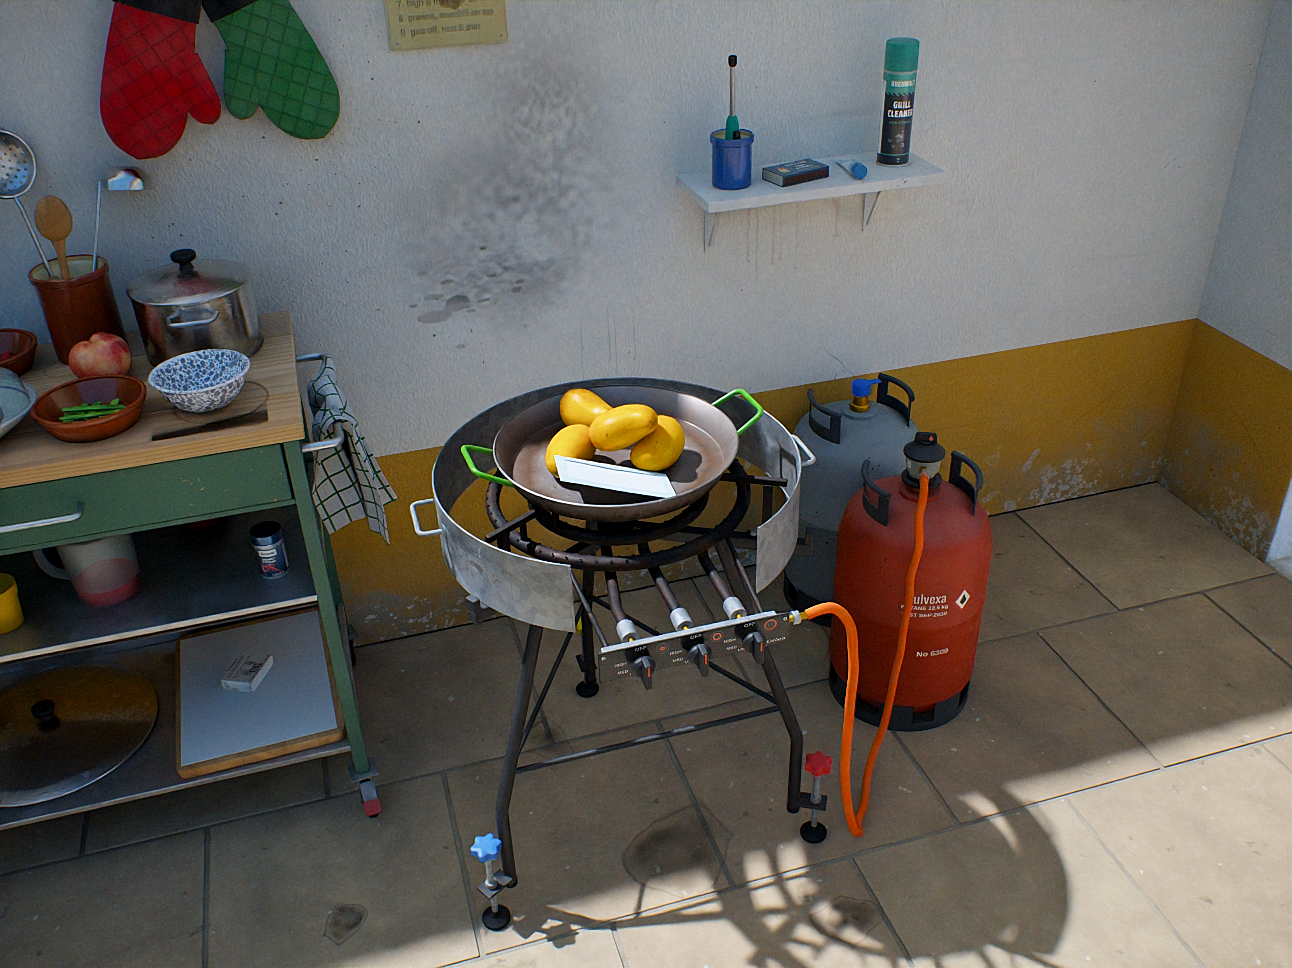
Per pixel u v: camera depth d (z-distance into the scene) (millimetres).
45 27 1866
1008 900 2018
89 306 1931
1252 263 2704
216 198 2074
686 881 2072
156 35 1867
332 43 2003
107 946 1988
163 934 2005
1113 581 2784
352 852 2147
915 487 2195
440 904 2044
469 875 2096
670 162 2293
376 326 2283
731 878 2077
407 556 2572
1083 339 2834
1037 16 2368
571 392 1868
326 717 2174
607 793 2254
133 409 1753
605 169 2260
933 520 2178
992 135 2476
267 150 2059
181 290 1885
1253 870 2058
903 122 2264
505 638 2664
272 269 2167
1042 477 3027
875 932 1970
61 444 1744
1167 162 2644
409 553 2570
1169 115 2582
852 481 2447
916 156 2370
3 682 2321
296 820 2217
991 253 2627
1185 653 2556
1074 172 2584
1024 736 2355
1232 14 2501
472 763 2337
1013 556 2884
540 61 2121
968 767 2287
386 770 2322
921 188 2489
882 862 2095
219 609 1930
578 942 1970
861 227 2494
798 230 2452
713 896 2042
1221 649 2564
